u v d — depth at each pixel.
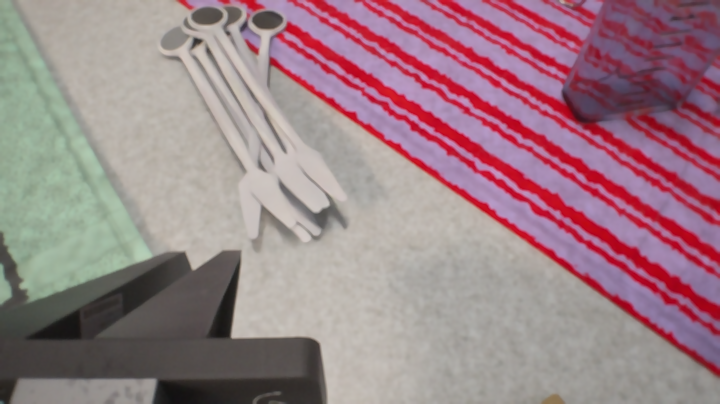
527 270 0.274
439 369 0.247
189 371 0.086
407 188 0.295
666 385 0.247
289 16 0.355
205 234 0.276
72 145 0.294
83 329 0.116
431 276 0.270
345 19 0.356
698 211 0.294
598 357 0.253
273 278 0.266
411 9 0.364
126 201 0.283
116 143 0.301
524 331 0.258
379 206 0.288
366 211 0.287
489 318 0.260
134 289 0.145
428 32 0.353
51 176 0.284
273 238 0.276
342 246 0.276
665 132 0.321
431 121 0.316
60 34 0.342
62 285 0.254
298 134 0.310
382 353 0.250
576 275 0.272
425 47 0.346
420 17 0.360
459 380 0.245
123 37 0.343
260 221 0.281
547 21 0.365
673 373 0.250
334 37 0.347
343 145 0.307
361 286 0.266
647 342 0.257
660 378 0.249
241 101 0.298
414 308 0.261
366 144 0.308
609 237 0.283
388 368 0.246
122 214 0.274
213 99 0.303
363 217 0.285
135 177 0.291
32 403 0.082
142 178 0.290
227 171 0.295
